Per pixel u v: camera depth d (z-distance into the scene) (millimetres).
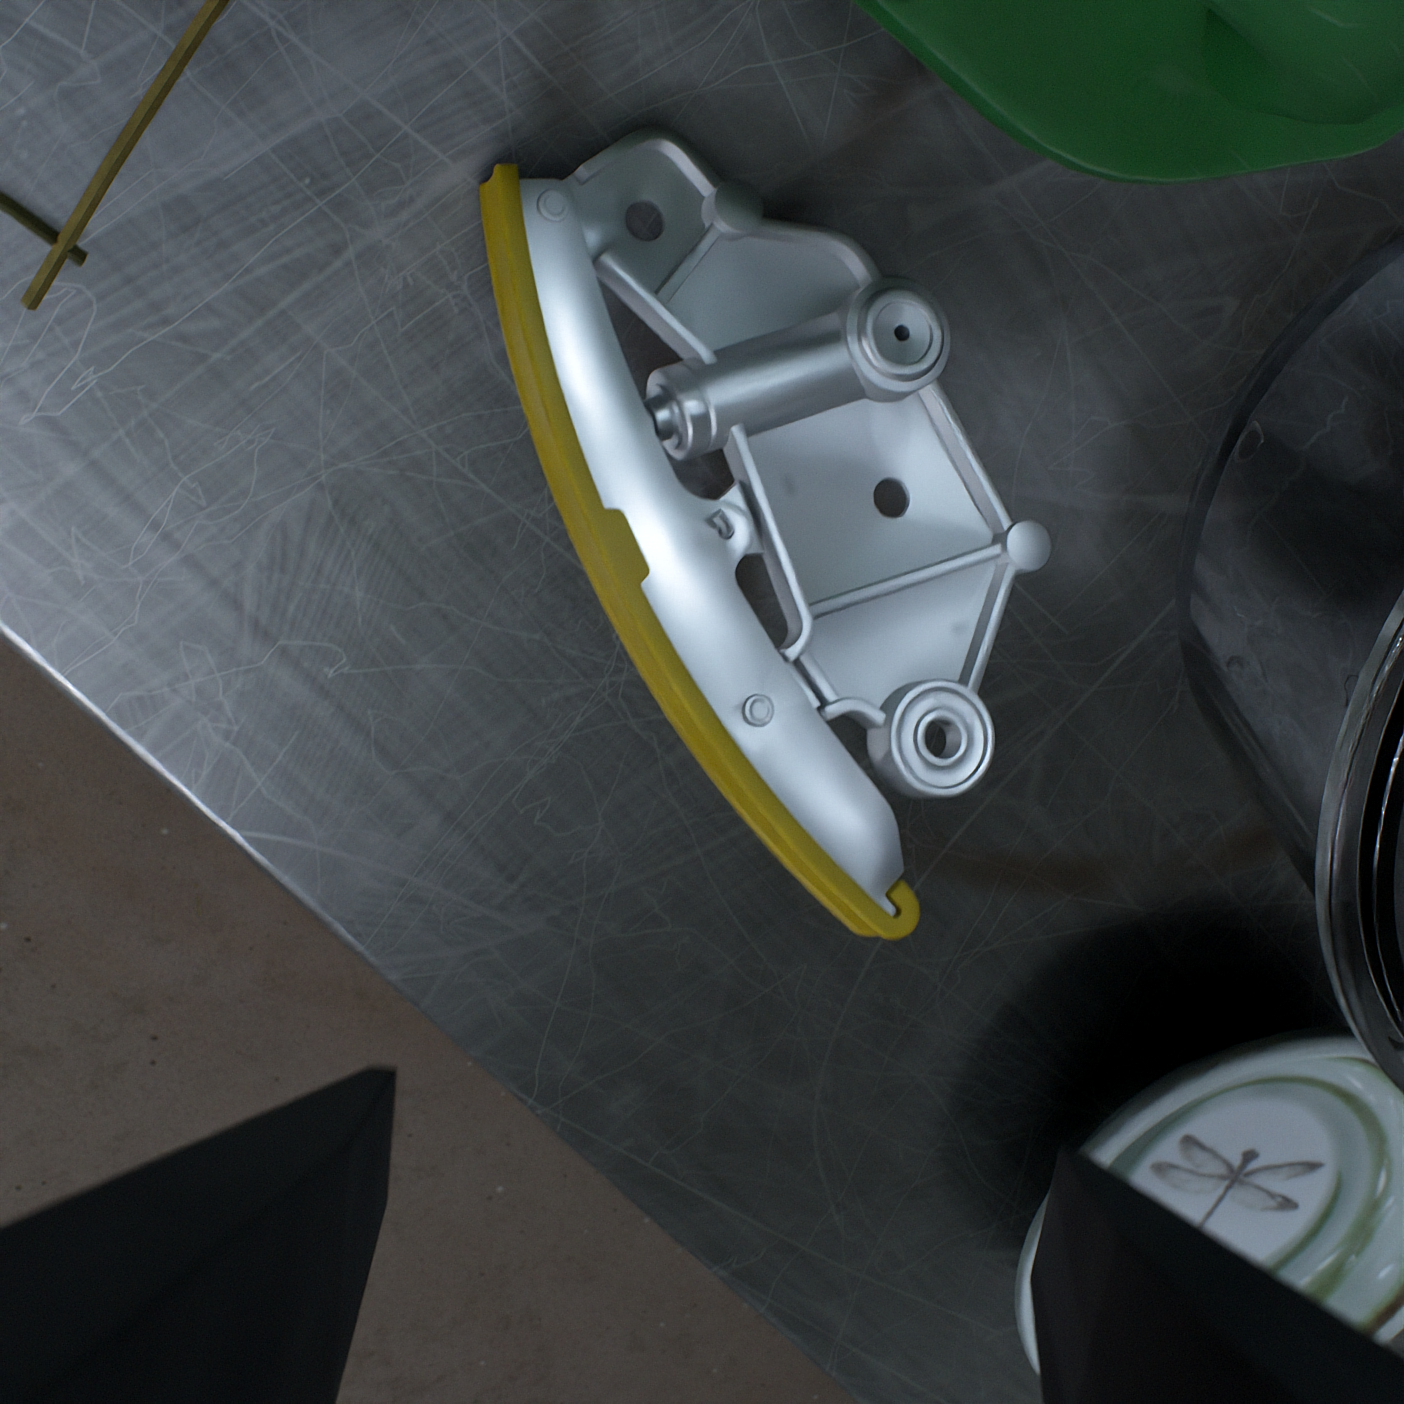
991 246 272
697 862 308
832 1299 364
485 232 245
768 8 248
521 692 285
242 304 247
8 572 256
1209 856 337
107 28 228
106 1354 72
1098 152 231
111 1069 1372
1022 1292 343
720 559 246
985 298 275
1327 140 238
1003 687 308
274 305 249
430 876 296
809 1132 343
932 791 251
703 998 322
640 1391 1674
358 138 242
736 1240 350
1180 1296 93
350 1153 100
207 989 1362
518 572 276
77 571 258
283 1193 90
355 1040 1417
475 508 269
